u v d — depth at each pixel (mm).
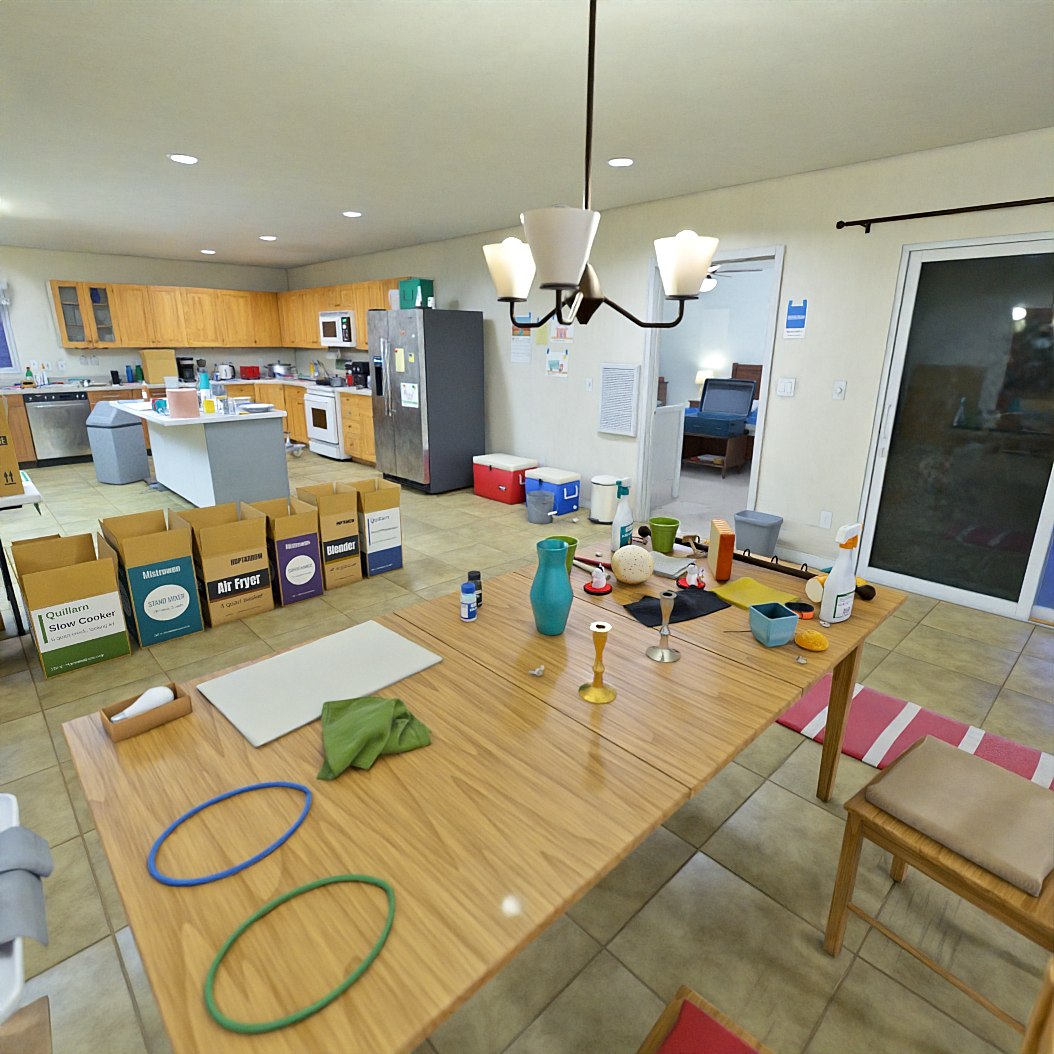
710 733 1197
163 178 3992
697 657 1483
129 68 2358
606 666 1440
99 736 1175
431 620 1669
